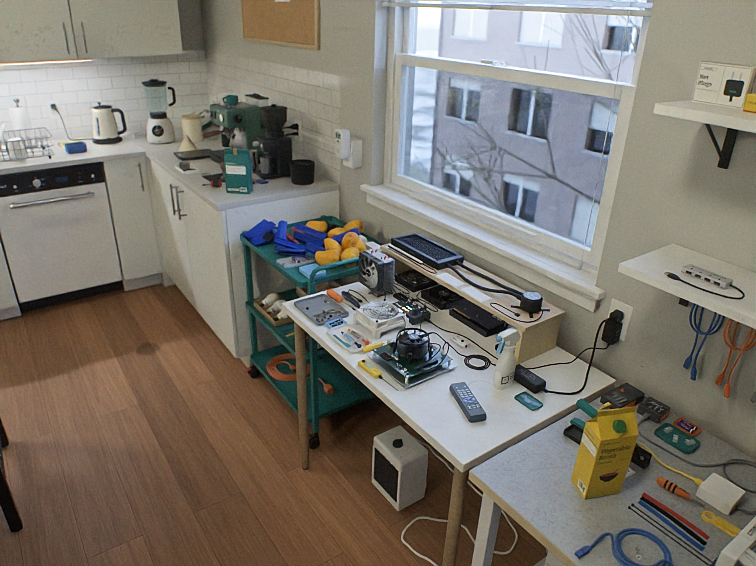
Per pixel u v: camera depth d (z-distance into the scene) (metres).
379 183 2.598
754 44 1.199
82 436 2.430
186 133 3.515
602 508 1.197
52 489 2.154
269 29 3.010
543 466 1.308
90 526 2.008
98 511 2.071
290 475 2.274
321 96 2.752
